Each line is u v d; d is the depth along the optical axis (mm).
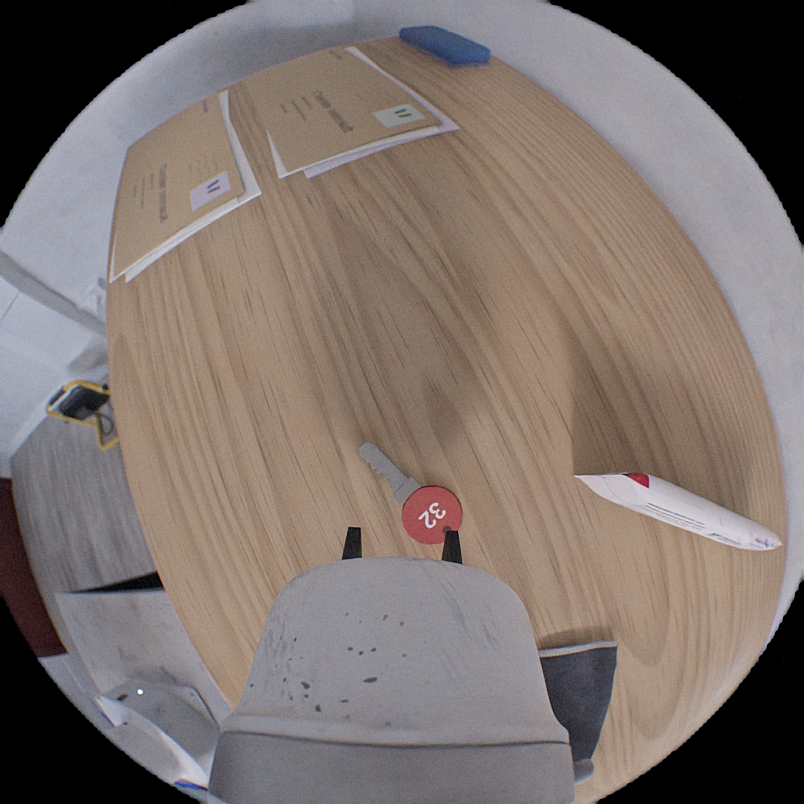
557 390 160
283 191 190
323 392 166
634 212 178
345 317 172
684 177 153
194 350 174
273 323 173
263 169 196
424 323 169
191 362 173
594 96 175
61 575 925
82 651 244
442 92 205
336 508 156
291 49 420
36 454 1028
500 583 88
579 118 197
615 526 147
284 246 182
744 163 78
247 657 144
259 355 171
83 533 956
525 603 144
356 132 192
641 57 81
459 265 174
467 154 189
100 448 1009
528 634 75
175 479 162
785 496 136
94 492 981
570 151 189
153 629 253
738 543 110
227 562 154
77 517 968
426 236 178
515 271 172
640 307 166
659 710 119
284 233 183
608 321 165
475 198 182
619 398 158
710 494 145
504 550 149
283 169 191
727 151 89
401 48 229
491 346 166
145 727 160
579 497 151
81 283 699
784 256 91
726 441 149
